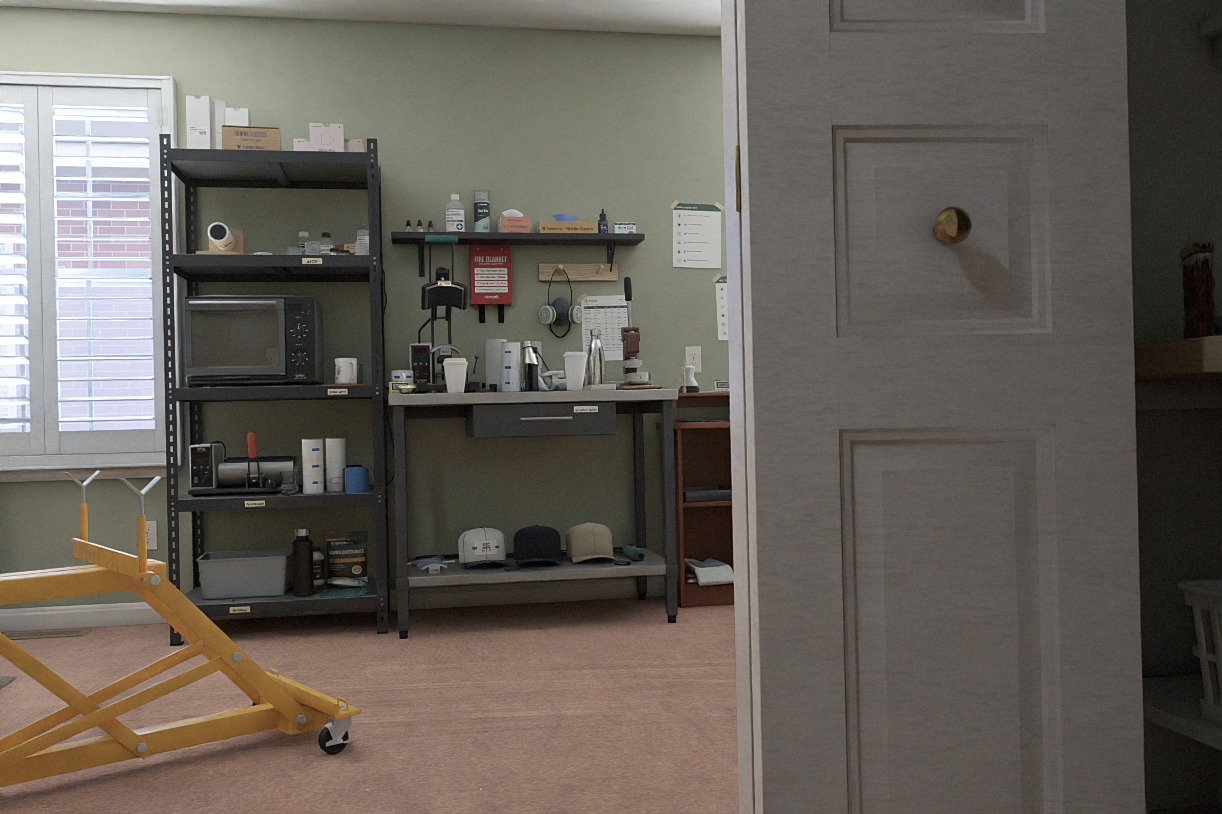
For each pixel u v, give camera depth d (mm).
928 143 1013
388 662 3447
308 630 4000
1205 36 1391
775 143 994
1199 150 1396
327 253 4207
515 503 4480
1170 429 1385
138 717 2867
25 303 4151
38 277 4109
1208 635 1198
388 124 4398
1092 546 1014
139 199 4164
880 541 1002
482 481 4456
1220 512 1397
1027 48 1012
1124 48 1019
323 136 3989
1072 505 1013
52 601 4156
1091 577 1014
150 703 3008
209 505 3807
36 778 2276
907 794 1002
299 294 4330
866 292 1005
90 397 4174
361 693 3065
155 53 4239
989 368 1008
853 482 1005
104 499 4193
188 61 4261
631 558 4177
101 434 4148
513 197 4488
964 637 1007
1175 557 1385
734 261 1046
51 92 4123
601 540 4107
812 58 997
